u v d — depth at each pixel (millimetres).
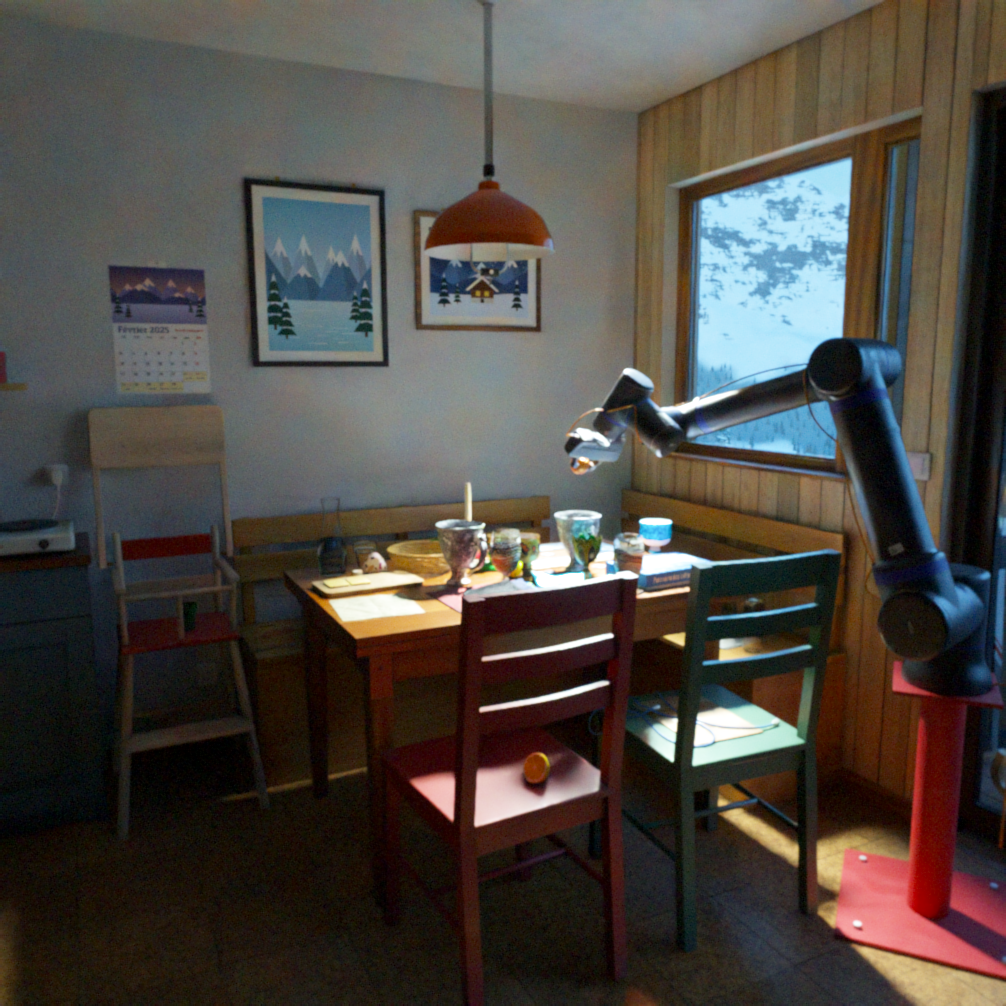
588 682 3251
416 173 3247
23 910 2240
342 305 3179
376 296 3232
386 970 2009
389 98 3165
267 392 3111
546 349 3592
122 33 2752
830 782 2874
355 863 2449
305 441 3196
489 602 1670
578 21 2673
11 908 2248
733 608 3312
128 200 2831
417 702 3099
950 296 2409
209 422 2973
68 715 2587
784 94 2900
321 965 2028
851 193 2775
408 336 3318
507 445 3571
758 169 3134
